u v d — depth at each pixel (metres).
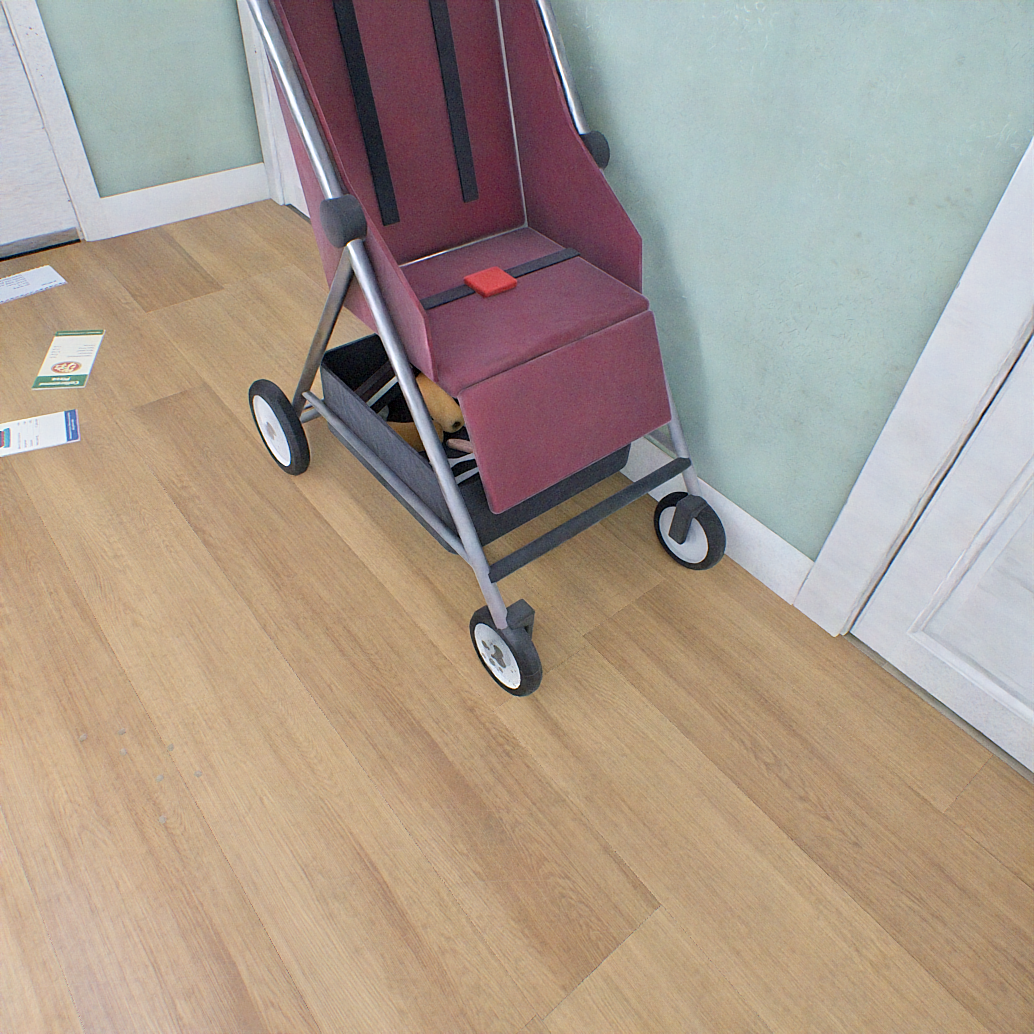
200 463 1.430
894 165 0.871
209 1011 0.833
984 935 0.932
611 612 1.242
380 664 1.149
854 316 0.986
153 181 2.004
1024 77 0.744
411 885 0.934
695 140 1.058
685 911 0.931
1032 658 0.996
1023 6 0.722
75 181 1.880
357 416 1.183
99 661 1.126
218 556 1.277
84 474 1.393
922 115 0.827
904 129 0.847
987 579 0.998
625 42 1.079
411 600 1.236
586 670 1.162
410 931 0.899
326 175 0.892
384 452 1.160
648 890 0.946
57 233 1.926
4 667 1.110
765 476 1.218
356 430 1.211
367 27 0.983
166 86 1.896
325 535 1.323
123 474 1.398
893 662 1.177
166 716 1.071
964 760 1.093
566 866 0.960
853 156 0.902
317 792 1.008
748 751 1.084
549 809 1.010
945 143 0.821
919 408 0.954
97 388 1.567
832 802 1.039
